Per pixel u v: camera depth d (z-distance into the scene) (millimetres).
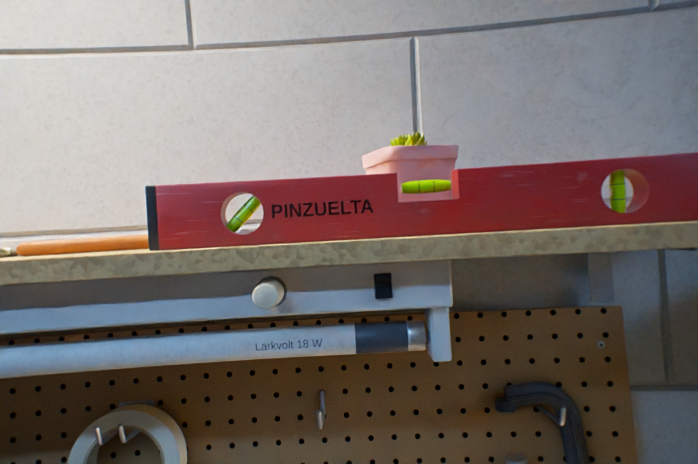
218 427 652
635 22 661
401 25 668
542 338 642
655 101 661
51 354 490
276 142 672
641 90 661
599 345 639
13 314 475
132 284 472
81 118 678
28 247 545
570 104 663
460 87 666
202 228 466
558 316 642
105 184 678
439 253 434
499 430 644
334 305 468
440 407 645
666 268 661
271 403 650
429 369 645
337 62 670
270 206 467
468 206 468
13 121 680
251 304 470
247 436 651
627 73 662
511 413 643
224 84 674
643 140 661
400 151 547
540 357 642
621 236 430
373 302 467
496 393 644
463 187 468
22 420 657
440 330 477
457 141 667
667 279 661
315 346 483
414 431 646
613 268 663
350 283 467
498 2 665
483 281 666
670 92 661
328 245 436
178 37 675
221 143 674
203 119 674
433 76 667
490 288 666
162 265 439
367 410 647
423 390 646
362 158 606
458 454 645
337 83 670
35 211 680
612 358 640
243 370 651
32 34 679
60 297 474
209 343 487
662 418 662
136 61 676
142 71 676
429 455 646
